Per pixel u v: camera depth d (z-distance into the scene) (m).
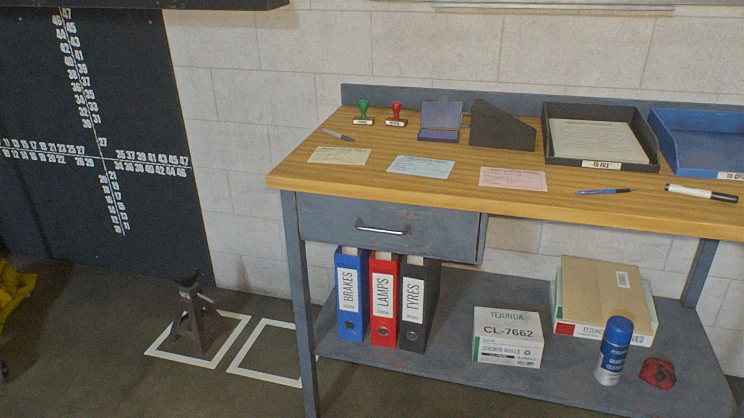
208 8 1.575
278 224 2.097
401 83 1.681
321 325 1.651
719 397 1.368
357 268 1.448
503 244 1.852
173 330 2.039
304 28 1.685
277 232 2.118
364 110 1.535
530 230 1.797
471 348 1.546
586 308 1.527
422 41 1.600
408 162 1.291
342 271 1.468
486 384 1.426
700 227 1.011
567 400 1.372
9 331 2.129
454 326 1.633
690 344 1.542
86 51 1.950
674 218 1.023
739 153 1.294
